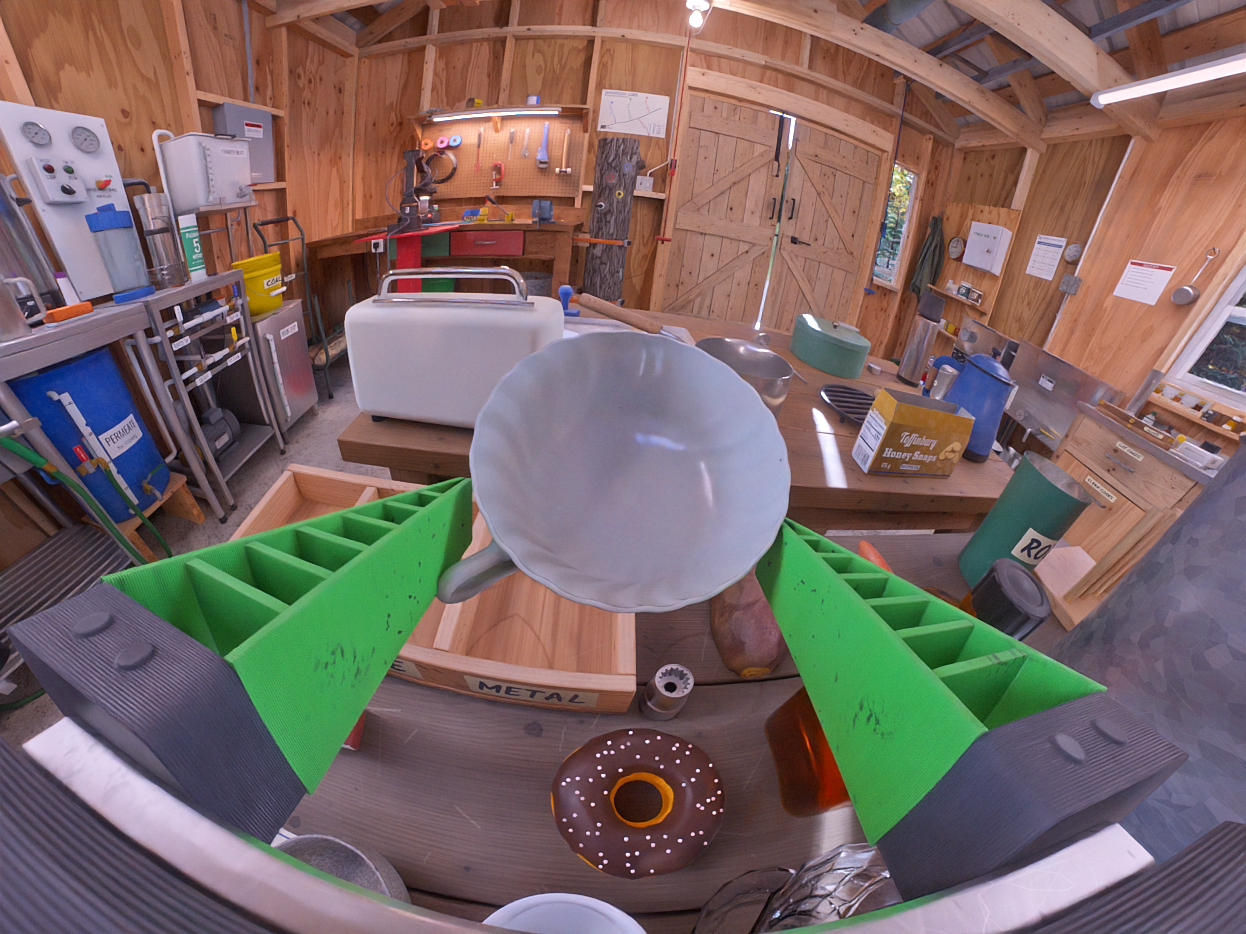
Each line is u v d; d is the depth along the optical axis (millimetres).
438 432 452
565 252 2017
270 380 1332
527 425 136
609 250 2037
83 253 556
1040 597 81
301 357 1544
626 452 153
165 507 976
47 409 436
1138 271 805
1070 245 1115
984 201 1684
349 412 1834
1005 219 1481
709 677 269
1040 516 254
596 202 1905
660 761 179
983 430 524
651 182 2274
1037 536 259
